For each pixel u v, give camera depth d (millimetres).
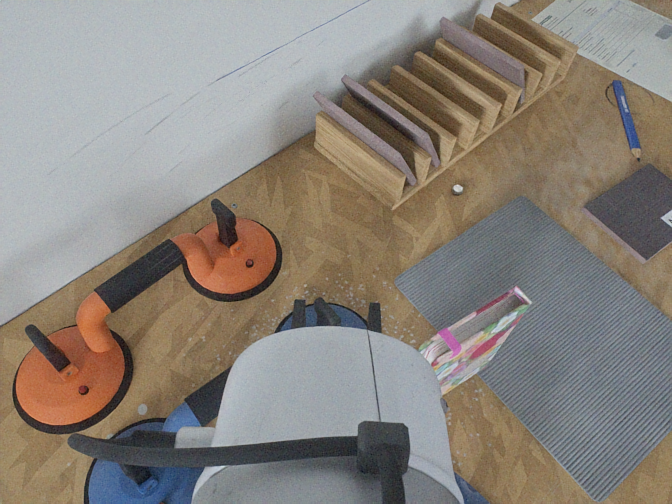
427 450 153
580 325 619
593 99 840
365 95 673
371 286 639
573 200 726
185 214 684
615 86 849
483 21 840
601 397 574
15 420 537
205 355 583
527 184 737
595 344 607
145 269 528
